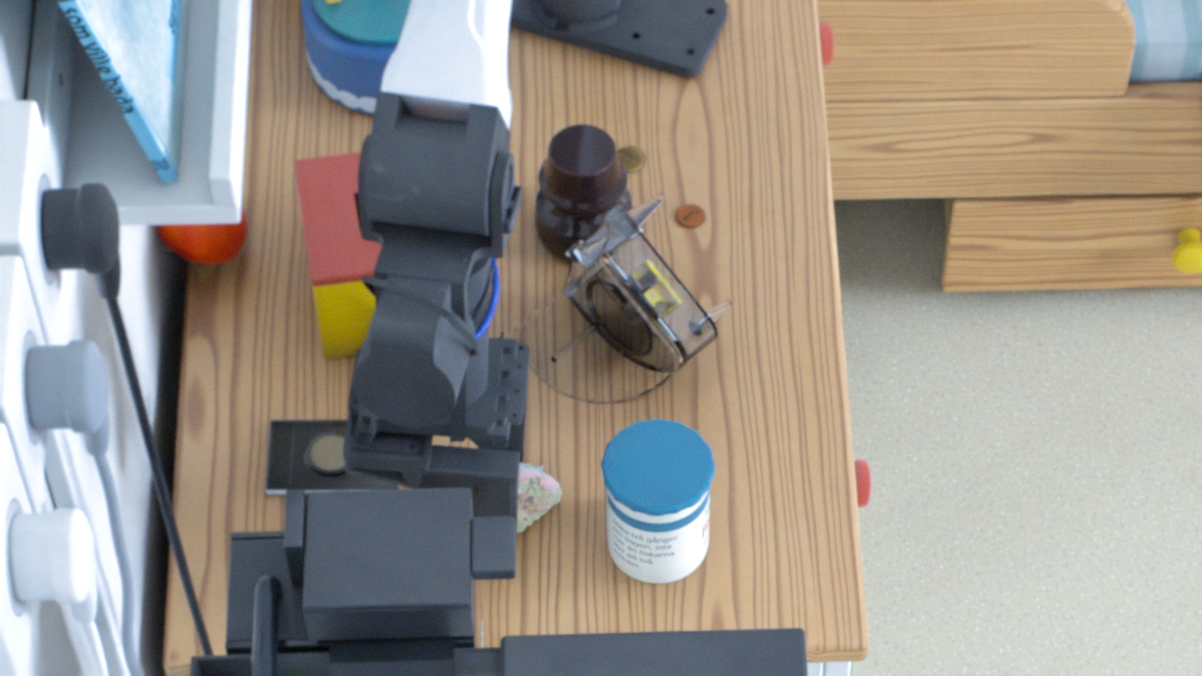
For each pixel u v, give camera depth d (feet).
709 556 6.135
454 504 4.972
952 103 8.894
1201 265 9.417
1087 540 9.288
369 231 5.475
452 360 5.406
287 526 4.930
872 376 9.588
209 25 5.257
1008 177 9.182
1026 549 9.263
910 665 9.031
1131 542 9.290
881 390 9.560
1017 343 9.676
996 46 8.702
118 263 4.607
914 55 8.715
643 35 6.823
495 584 6.082
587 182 6.322
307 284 6.463
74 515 4.211
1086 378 9.613
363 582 4.886
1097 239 9.456
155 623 6.226
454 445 6.257
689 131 6.724
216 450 6.230
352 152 6.659
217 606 6.032
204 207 5.048
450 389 5.401
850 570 6.129
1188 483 9.413
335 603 4.863
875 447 9.444
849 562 6.139
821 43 7.379
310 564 4.901
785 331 6.441
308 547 4.918
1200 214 9.380
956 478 9.393
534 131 6.708
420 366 5.368
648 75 6.806
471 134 5.337
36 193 4.476
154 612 6.217
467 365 5.689
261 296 6.442
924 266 9.827
